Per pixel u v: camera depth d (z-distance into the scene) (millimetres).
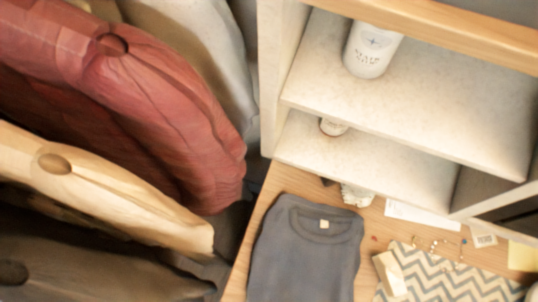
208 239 778
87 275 393
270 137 662
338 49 544
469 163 523
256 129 1223
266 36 401
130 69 409
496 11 285
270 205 1052
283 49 434
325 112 527
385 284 993
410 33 308
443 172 747
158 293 501
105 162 412
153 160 687
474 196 651
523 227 664
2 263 368
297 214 1022
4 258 364
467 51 305
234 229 1934
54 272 375
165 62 424
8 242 379
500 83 538
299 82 534
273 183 1063
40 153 384
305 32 548
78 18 409
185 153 563
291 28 439
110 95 425
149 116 447
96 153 749
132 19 506
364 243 1037
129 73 409
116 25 416
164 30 503
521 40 289
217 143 562
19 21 396
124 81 412
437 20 291
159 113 442
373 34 448
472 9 290
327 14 554
